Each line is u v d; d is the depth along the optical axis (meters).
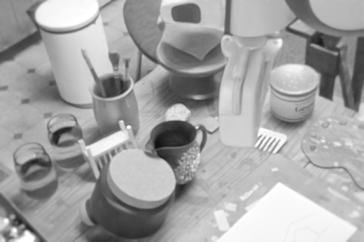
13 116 2.610
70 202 1.220
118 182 1.055
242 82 0.546
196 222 1.154
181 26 1.310
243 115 0.555
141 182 1.075
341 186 1.190
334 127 1.312
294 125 1.335
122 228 1.081
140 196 1.049
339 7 0.419
